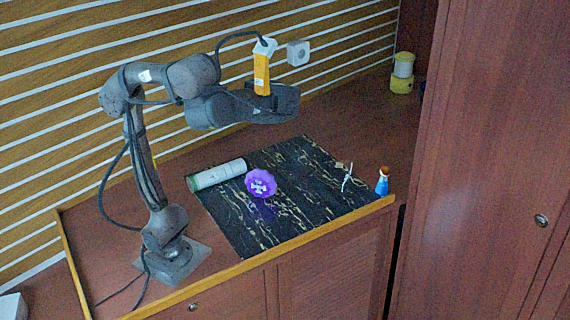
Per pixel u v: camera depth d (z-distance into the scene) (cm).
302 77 186.3
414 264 148.3
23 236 133.0
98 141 139.2
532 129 97.7
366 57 208.0
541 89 93.1
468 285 130.2
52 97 124.0
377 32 205.5
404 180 147.8
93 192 144.7
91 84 130.7
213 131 168.3
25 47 114.8
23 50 114.3
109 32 128.2
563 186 95.1
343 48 195.1
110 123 140.3
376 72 214.3
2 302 123.4
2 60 111.7
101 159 142.3
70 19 119.8
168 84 83.0
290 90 98.7
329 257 138.1
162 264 115.4
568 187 94.2
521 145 101.2
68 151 133.3
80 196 141.8
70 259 119.2
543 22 88.5
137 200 142.8
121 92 92.1
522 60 94.7
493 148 107.9
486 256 120.7
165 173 153.9
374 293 163.1
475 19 101.1
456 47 107.3
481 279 125.0
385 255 154.9
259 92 93.4
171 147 158.6
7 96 115.6
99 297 112.9
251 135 172.0
